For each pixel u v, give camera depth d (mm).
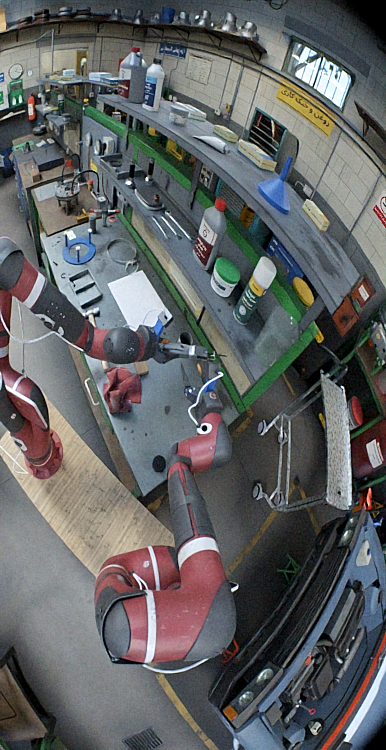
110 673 1168
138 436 1022
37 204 1635
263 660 777
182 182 942
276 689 546
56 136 2289
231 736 858
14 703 757
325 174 1583
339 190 1507
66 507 969
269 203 504
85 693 1057
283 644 754
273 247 2337
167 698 1101
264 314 822
